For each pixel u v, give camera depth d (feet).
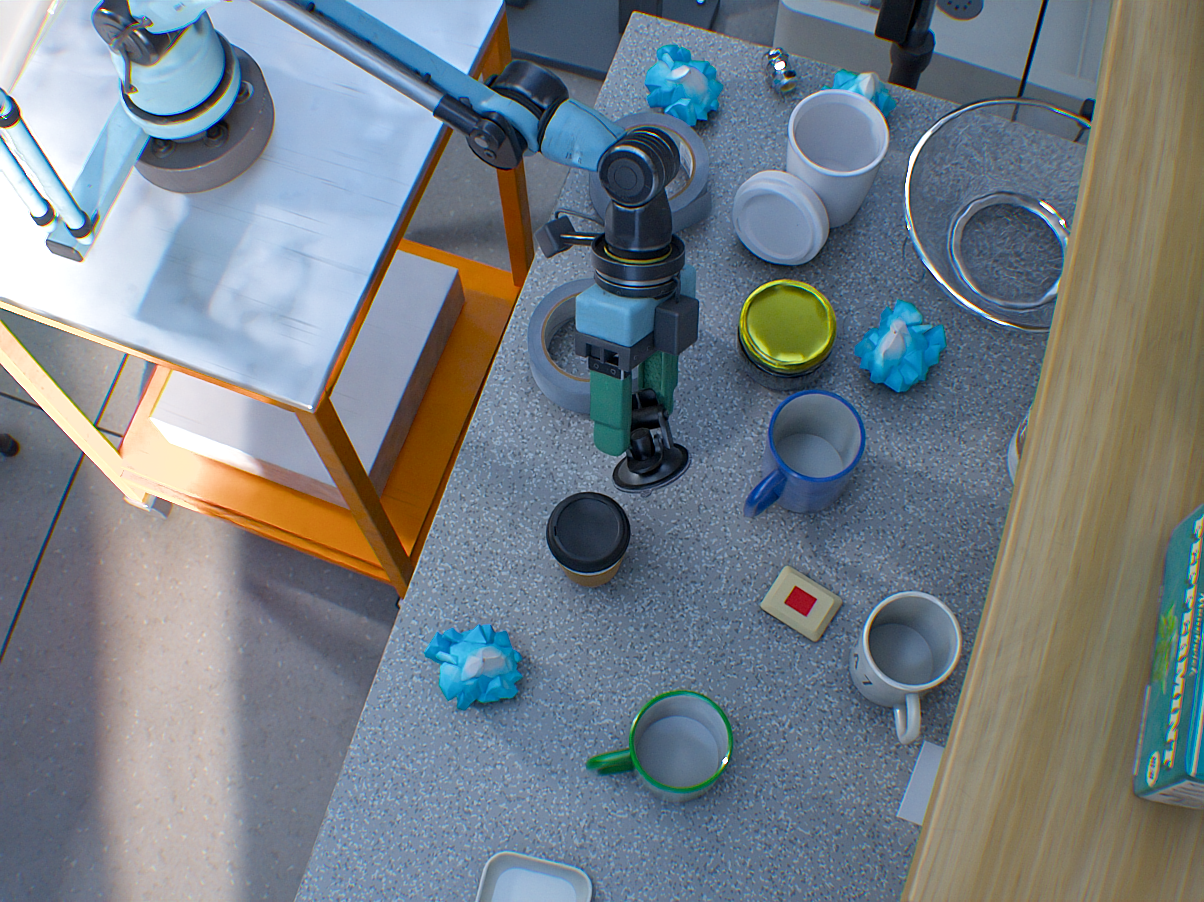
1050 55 8.091
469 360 6.865
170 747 6.997
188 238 4.672
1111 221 2.593
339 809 3.982
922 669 4.077
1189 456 2.443
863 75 4.487
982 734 2.294
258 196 4.718
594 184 4.436
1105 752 2.279
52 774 6.945
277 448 6.381
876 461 4.299
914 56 5.794
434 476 6.683
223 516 6.687
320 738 7.015
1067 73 8.050
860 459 4.301
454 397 6.806
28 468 7.477
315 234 4.668
